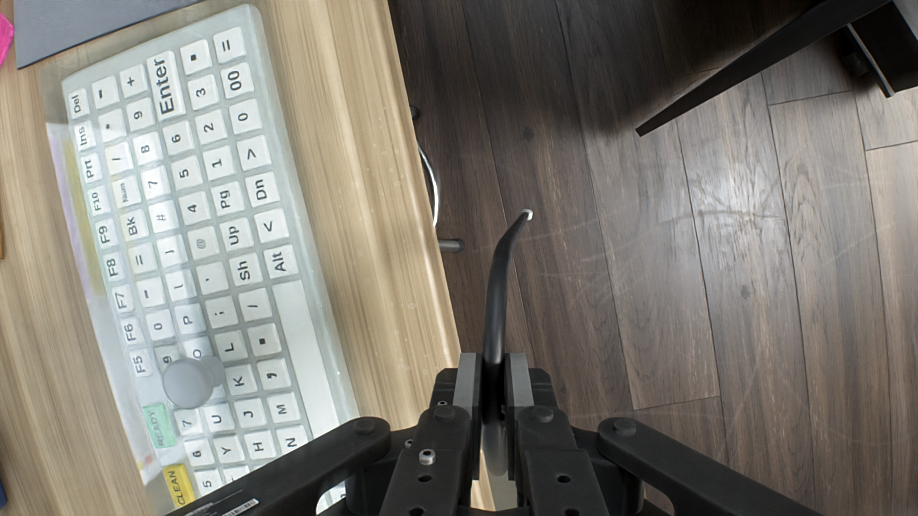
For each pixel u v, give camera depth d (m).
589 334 1.015
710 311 0.981
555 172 0.992
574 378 1.028
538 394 0.140
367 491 0.111
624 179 0.977
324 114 0.260
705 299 0.980
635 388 1.015
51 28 0.273
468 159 1.010
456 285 1.039
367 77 0.255
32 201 0.289
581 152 0.982
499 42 0.981
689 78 0.943
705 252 0.972
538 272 1.016
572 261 1.005
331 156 0.261
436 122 1.011
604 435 0.111
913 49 0.721
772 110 0.930
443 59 0.997
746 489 0.090
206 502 0.088
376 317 0.267
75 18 0.270
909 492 0.962
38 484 0.312
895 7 0.703
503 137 0.998
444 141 1.013
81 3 0.268
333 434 0.112
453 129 1.008
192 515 0.084
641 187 0.975
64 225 0.287
